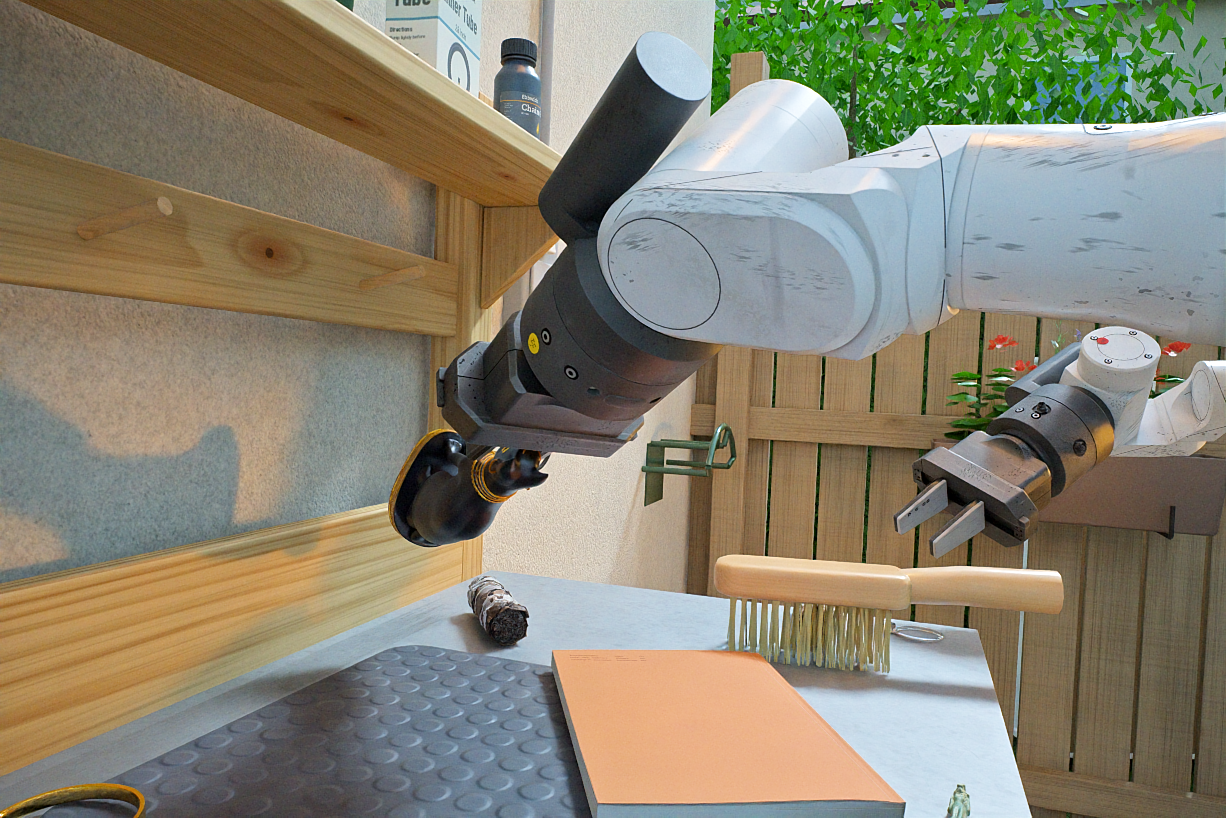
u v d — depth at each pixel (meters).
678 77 0.331
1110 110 6.206
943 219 0.282
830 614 0.631
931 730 0.519
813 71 5.917
